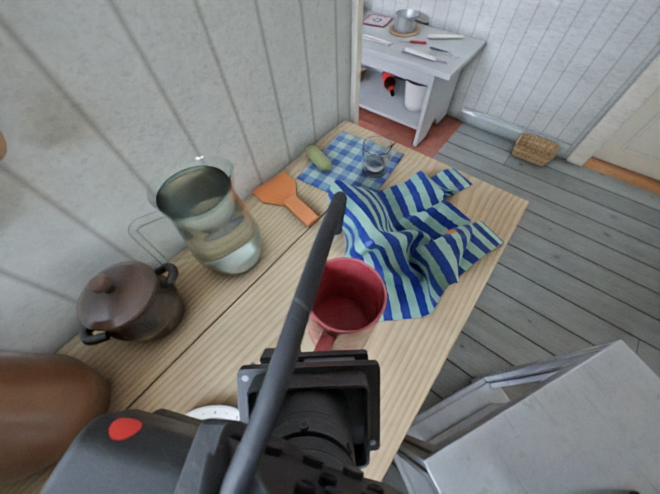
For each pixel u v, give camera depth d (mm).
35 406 279
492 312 1246
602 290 1291
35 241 331
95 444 85
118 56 304
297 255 503
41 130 286
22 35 245
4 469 267
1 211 294
